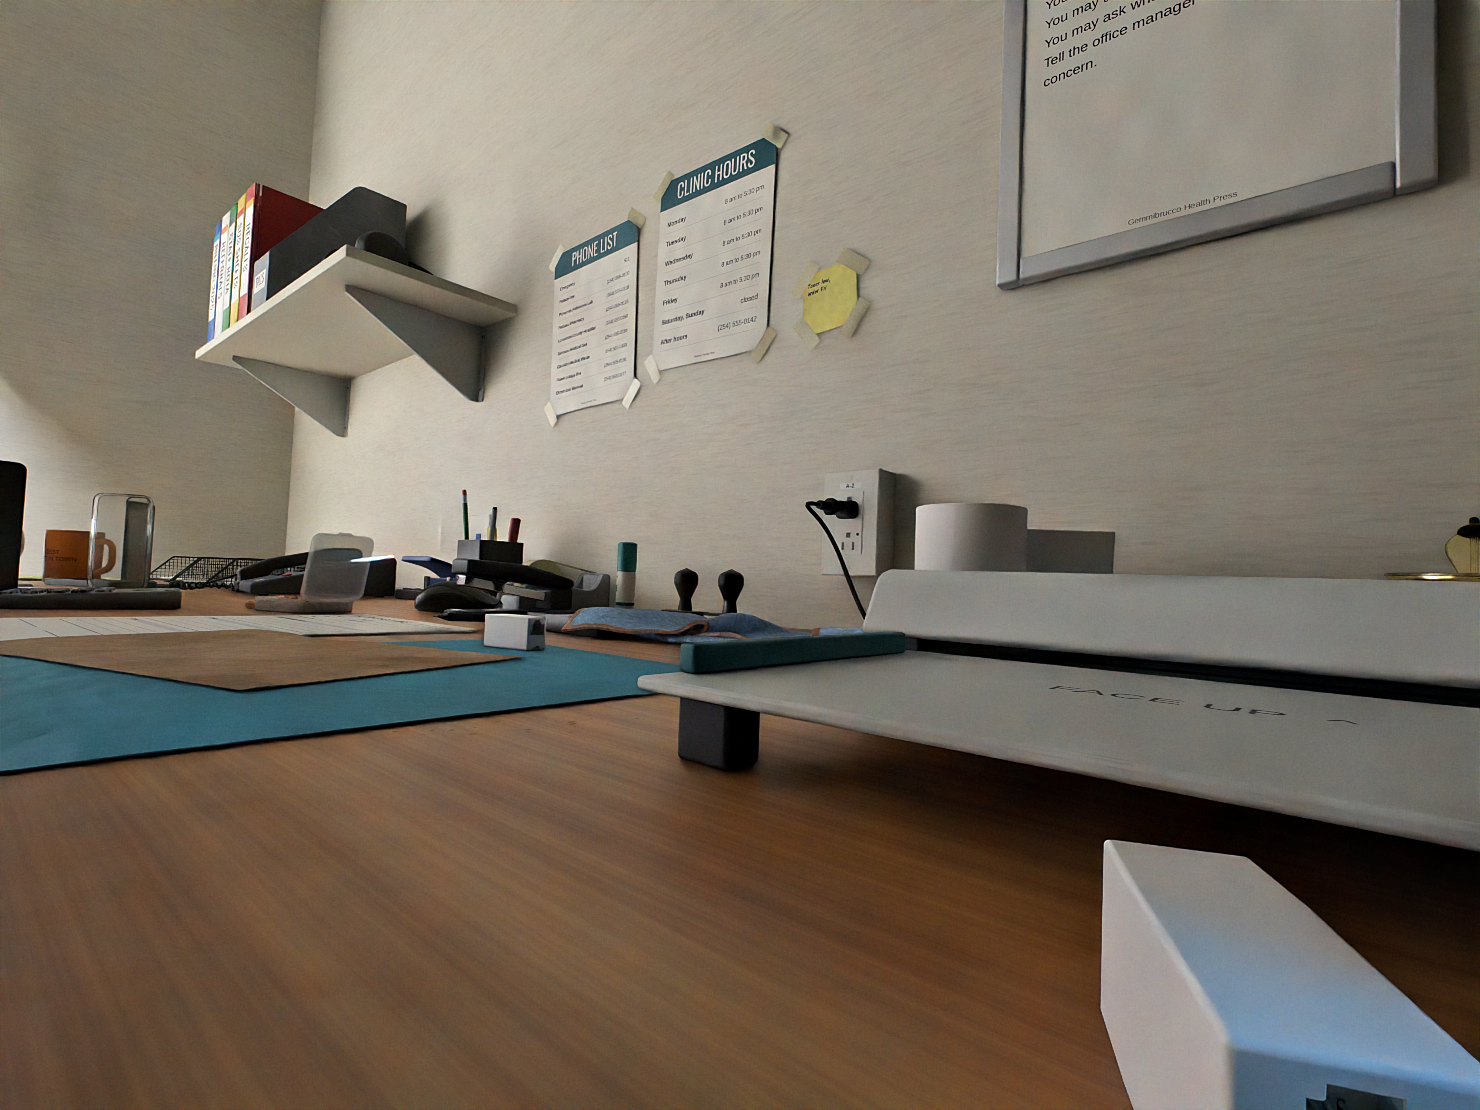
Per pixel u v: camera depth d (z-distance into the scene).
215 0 1.913
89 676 0.298
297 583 1.144
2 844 0.126
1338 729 0.161
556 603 0.885
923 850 0.141
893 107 0.800
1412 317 0.508
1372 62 0.519
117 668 0.312
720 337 0.952
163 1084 0.070
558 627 0.630
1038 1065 0.078
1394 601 0.230
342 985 0.088
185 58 1.865
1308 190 0.536
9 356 1.625
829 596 0.819
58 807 0.146
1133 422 0.622
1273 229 0.564
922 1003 0.089
